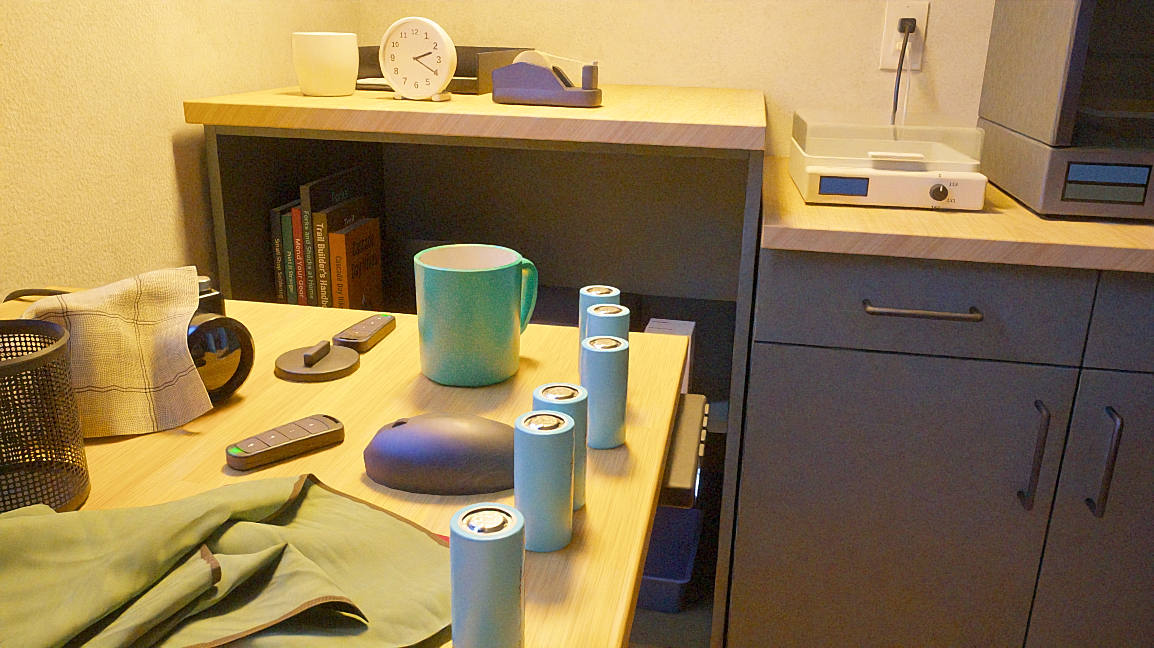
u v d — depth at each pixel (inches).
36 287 40.03
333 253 55.07
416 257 27.97
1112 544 47.18
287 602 16.33
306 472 22.73
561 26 67.97
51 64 39.89
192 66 49.91
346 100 50.20
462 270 26.78
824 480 48.93
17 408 21.76
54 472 22.11
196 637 15.86
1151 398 44.62
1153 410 44.78
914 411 46.92
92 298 25.02
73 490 20.52
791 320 46.62
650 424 25.92
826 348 46.81
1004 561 48.51
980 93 64.30
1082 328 44.21
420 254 28.50
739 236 70.02
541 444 18.75
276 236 55.40
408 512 21.01
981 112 60.01
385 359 30.32
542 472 18.93
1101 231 44.87
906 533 49.01
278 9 58.38
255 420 25.56
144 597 16.67
